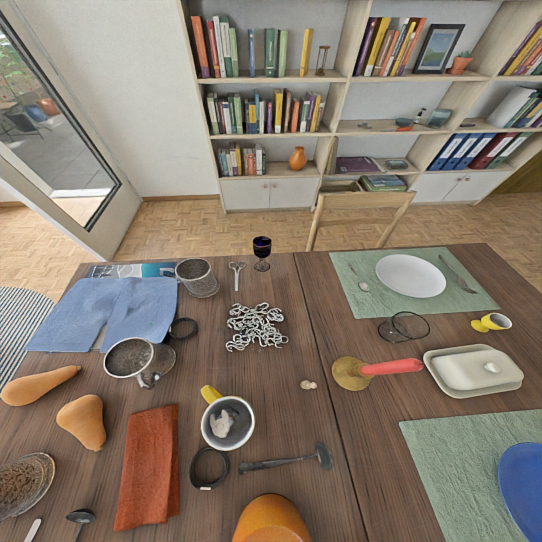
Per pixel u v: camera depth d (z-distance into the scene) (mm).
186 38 994
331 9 1119
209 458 416
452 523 363
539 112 1438
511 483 388
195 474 399
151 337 555
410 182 1883
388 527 362
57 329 575
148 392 486
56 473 401
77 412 412
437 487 390
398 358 537
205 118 1294
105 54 1221
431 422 452
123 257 1688
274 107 1358
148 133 1608
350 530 359
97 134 1584
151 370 449
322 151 1632
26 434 438
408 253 764
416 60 1327
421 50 1169
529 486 388
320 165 1701
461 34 1238
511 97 1429
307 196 1901
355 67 1176
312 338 568
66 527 360
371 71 1181
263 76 1180
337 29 1184
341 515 370
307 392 488
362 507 376
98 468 406
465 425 449
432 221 1995
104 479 397
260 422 452
